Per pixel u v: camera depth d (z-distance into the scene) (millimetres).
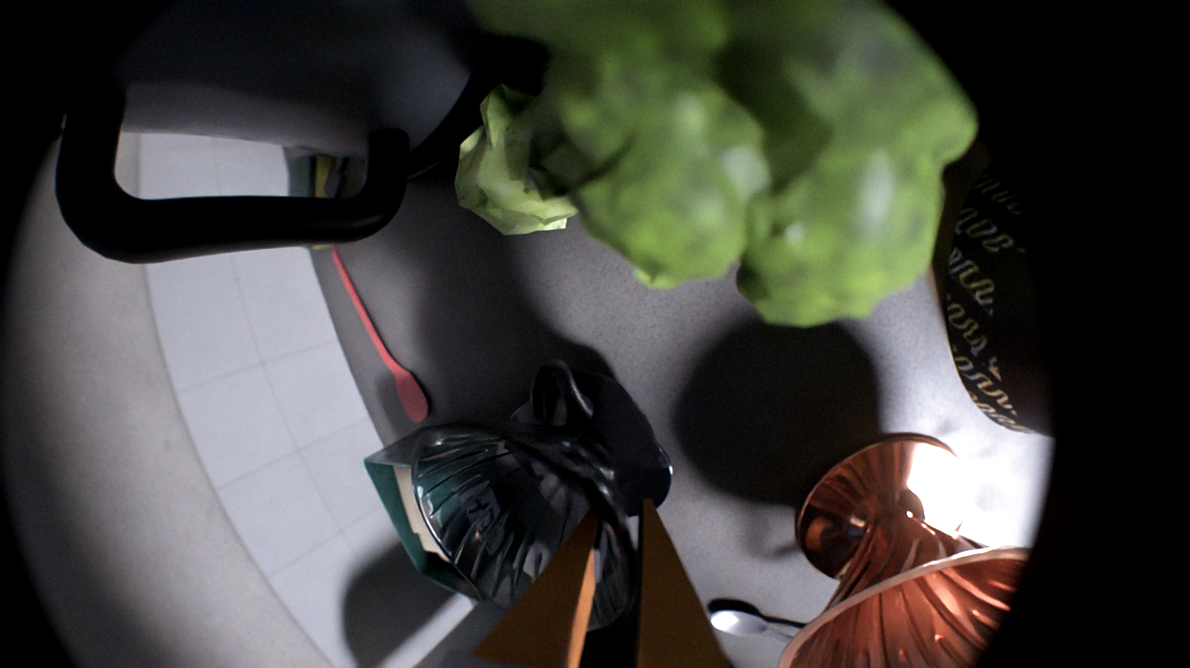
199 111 74
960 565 59
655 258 54
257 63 70
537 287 190
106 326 172
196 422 231
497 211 130
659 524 102
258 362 288
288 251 327
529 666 55
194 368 237
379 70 102
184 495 211
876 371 101
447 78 122
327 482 320
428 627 357
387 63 101
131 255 63
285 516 277
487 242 198
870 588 57
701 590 191
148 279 204
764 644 171
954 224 60
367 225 136
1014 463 57
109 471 161
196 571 200
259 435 277
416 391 290
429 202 213
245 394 273
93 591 118
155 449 199
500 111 96
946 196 59
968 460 76
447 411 279
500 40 120
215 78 64
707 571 184
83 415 149
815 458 128
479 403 252
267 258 307
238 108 84
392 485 273
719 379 148
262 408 284
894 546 72
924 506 92
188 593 187
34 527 89
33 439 105
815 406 123
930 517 90
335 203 121
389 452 248
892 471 102
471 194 124
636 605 176
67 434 134
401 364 296
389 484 271
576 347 189
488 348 228
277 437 290
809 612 145
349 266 299
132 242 61
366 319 300
